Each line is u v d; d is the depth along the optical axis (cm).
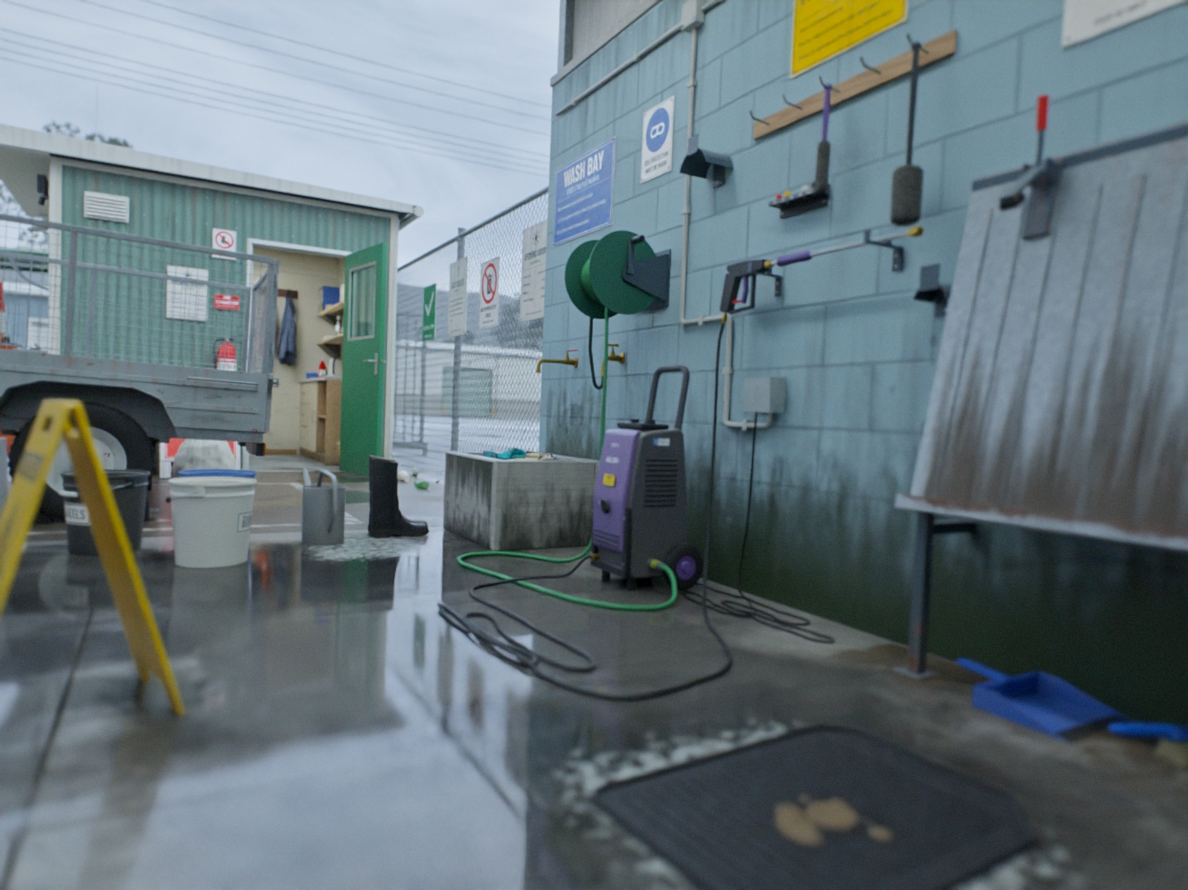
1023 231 180.7
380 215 721.9
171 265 641.8
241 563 290.9
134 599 148.0
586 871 103.2
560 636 212.2
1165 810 127.1
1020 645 188.6
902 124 221.1
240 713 150.9
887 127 225.7
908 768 137.5
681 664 192.2
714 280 295.3
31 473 138.8
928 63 212.7
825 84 247.1
